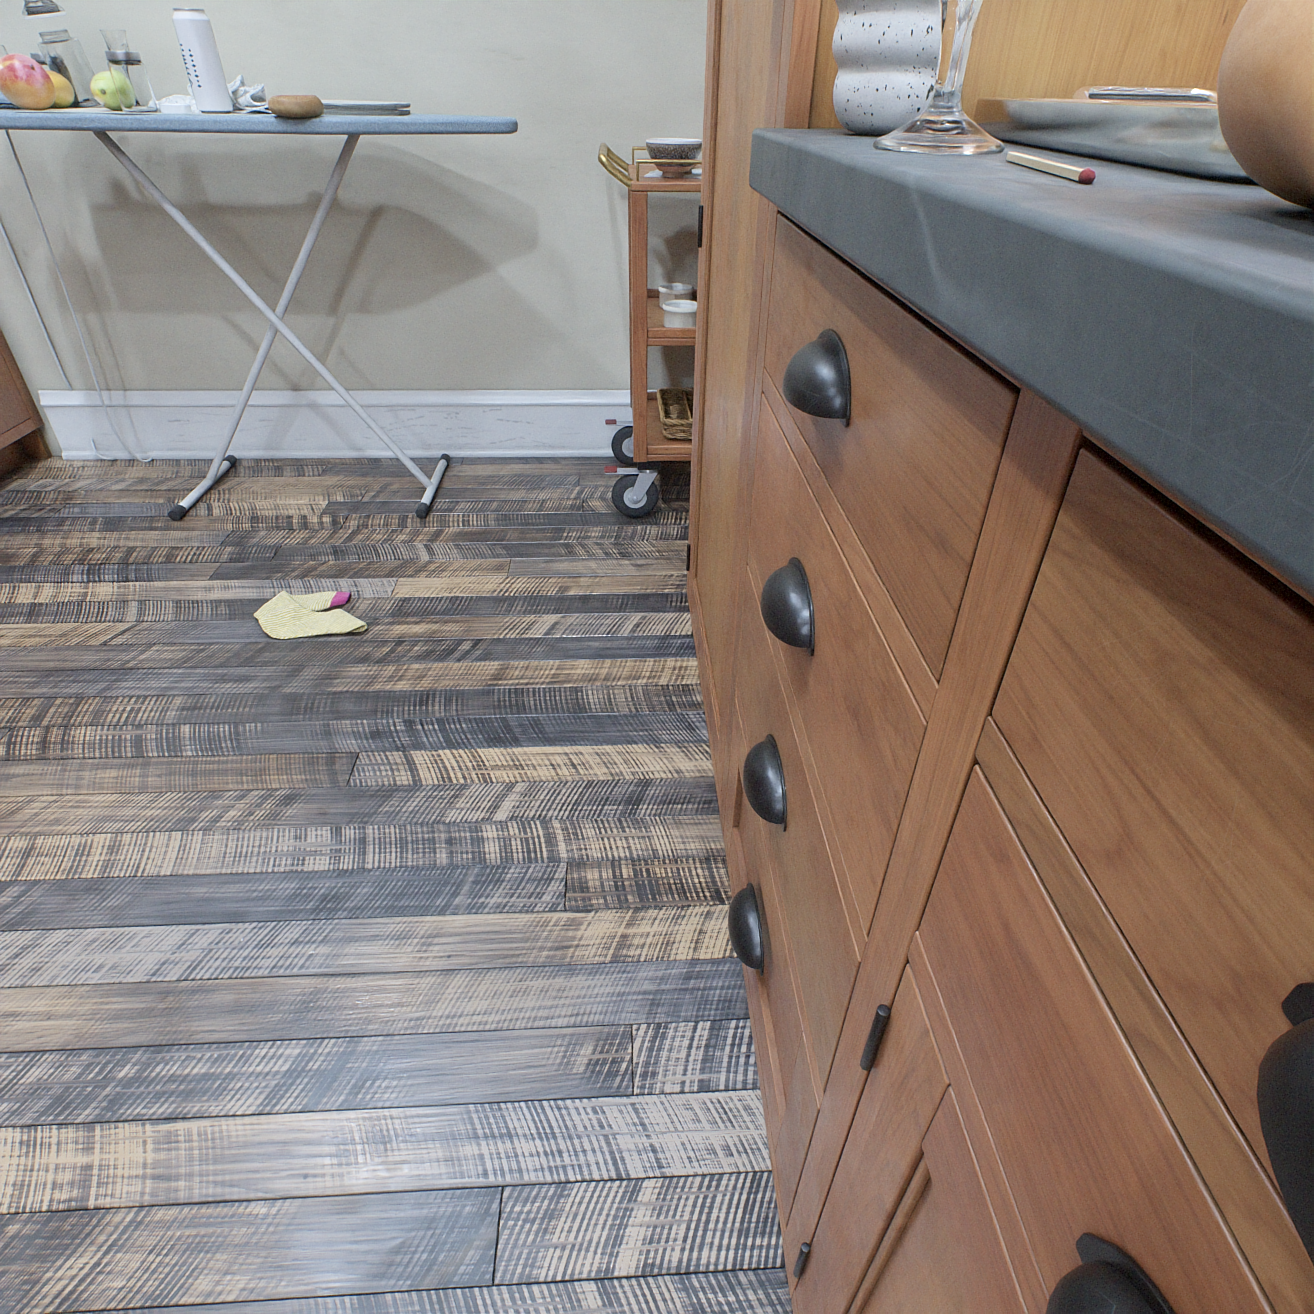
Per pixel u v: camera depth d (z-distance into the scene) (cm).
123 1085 89.4
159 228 203.8
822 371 45.1
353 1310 73.3
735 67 87.5
